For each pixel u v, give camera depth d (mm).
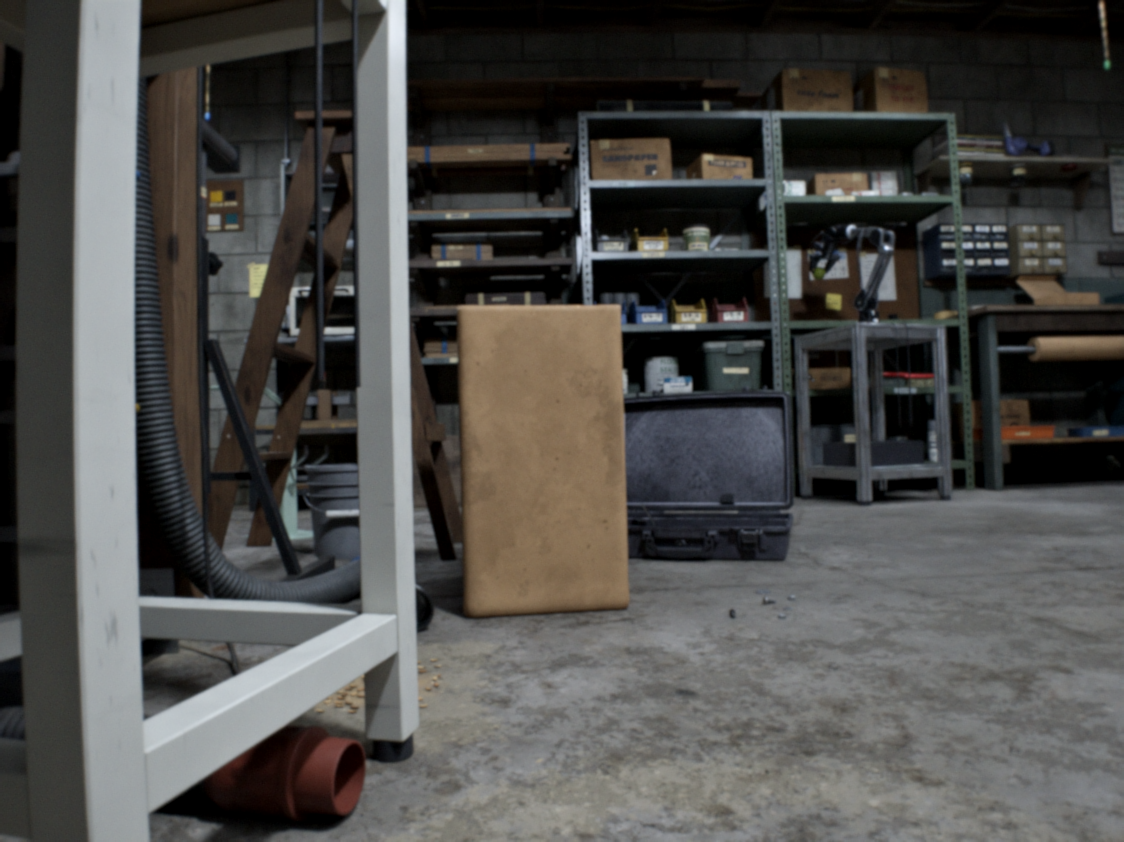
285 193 3687
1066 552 1672
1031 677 841
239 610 711
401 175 709
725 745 694
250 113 3890
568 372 1269
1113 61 4051
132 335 372
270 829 554
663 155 3529
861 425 2922
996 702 769
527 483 1254
